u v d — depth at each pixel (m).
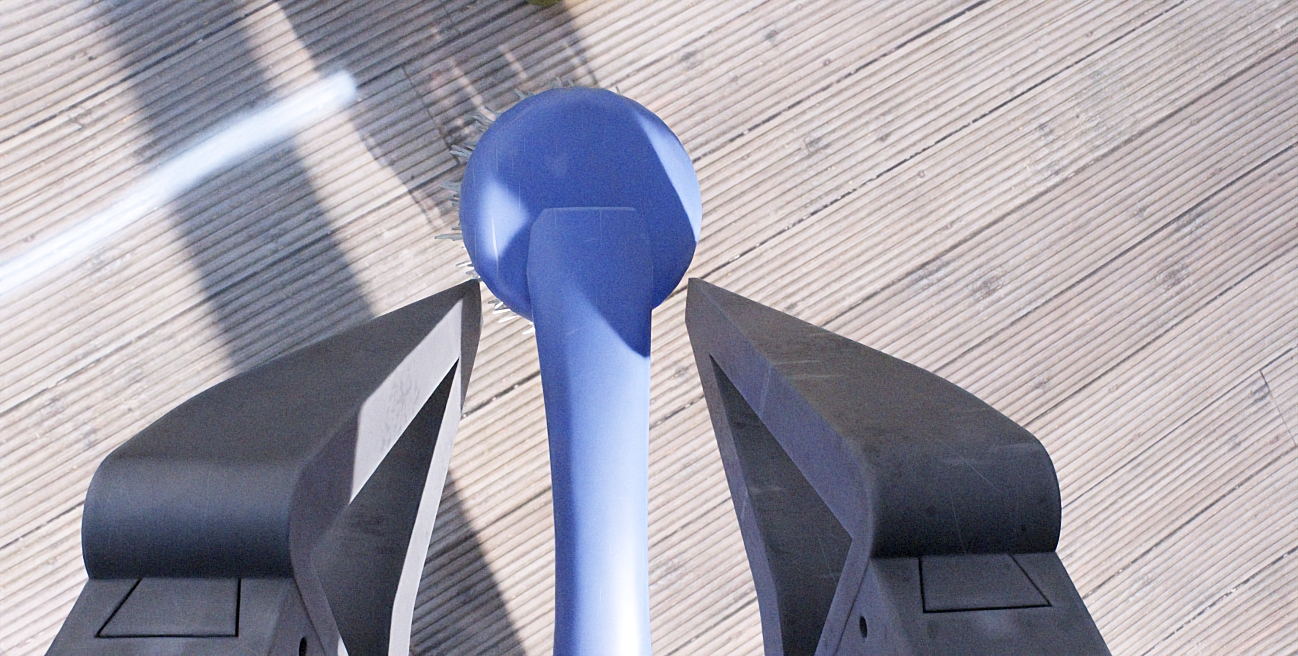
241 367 0.155
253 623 0.068
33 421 0.149
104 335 0.150
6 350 0.148
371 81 0.157
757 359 0.105
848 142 0.173
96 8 0.148
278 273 0.155
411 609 0.111
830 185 0.172
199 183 0.152
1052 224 0.181
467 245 0.129
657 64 0.166
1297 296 0.193
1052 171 0.181
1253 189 0.190
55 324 0.149
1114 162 0.183
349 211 0.157
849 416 0.084
